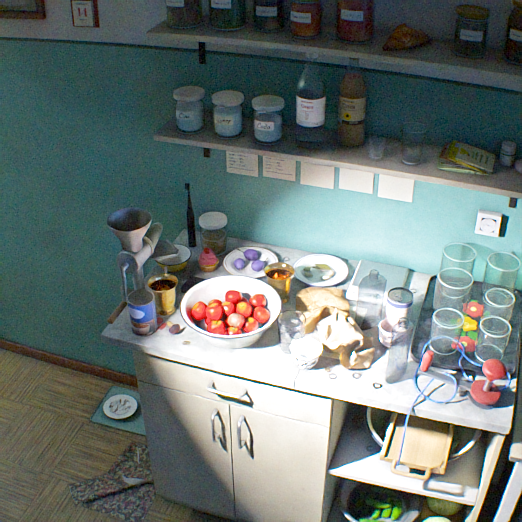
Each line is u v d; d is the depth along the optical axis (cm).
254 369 199.4
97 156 253.3
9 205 281.3
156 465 243.7
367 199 227.3
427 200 220.4
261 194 239.5
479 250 223.5
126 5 217.3
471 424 183.2
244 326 209.0
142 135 242.2
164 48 221.5
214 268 235.9
